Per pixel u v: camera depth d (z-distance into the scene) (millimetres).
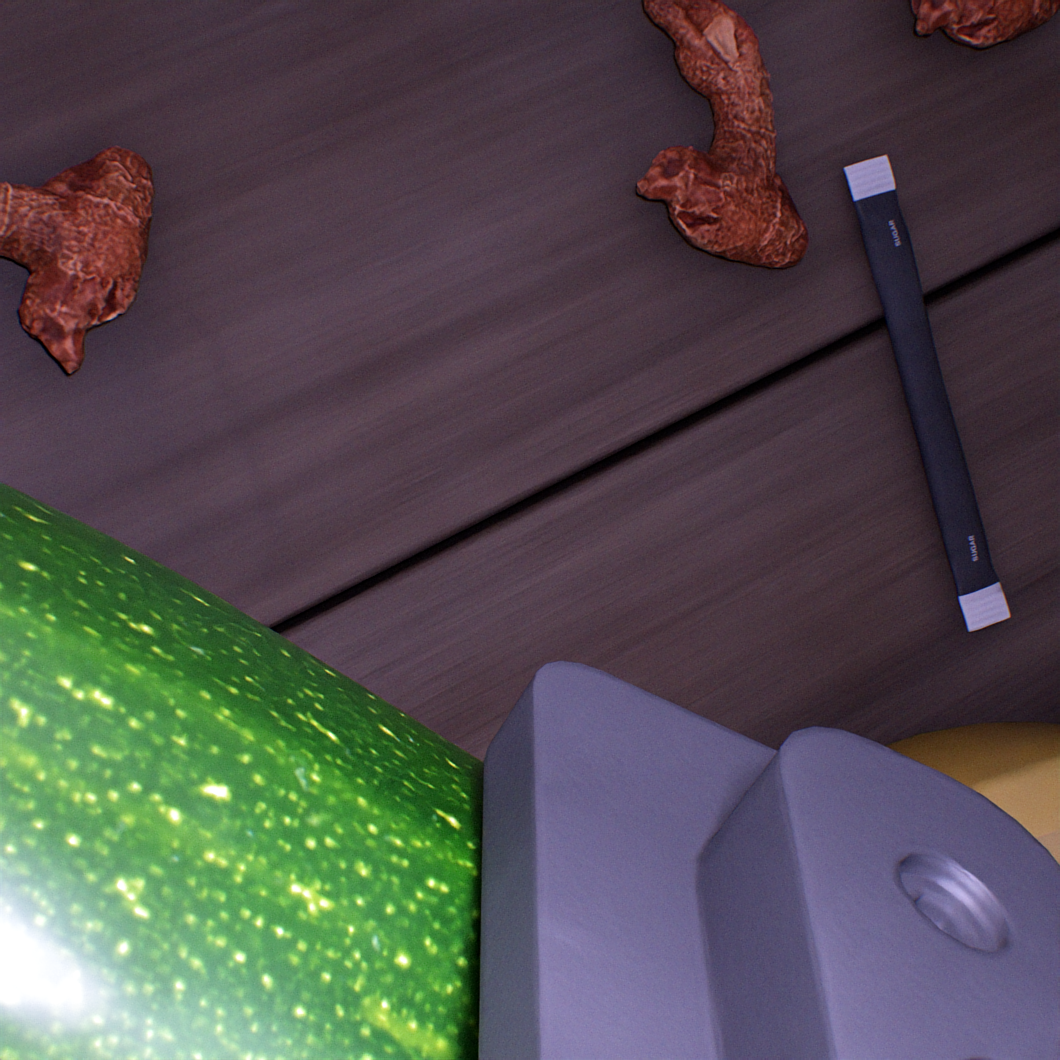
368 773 93
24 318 381
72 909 80
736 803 95
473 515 427
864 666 462
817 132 455
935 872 86
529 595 432
